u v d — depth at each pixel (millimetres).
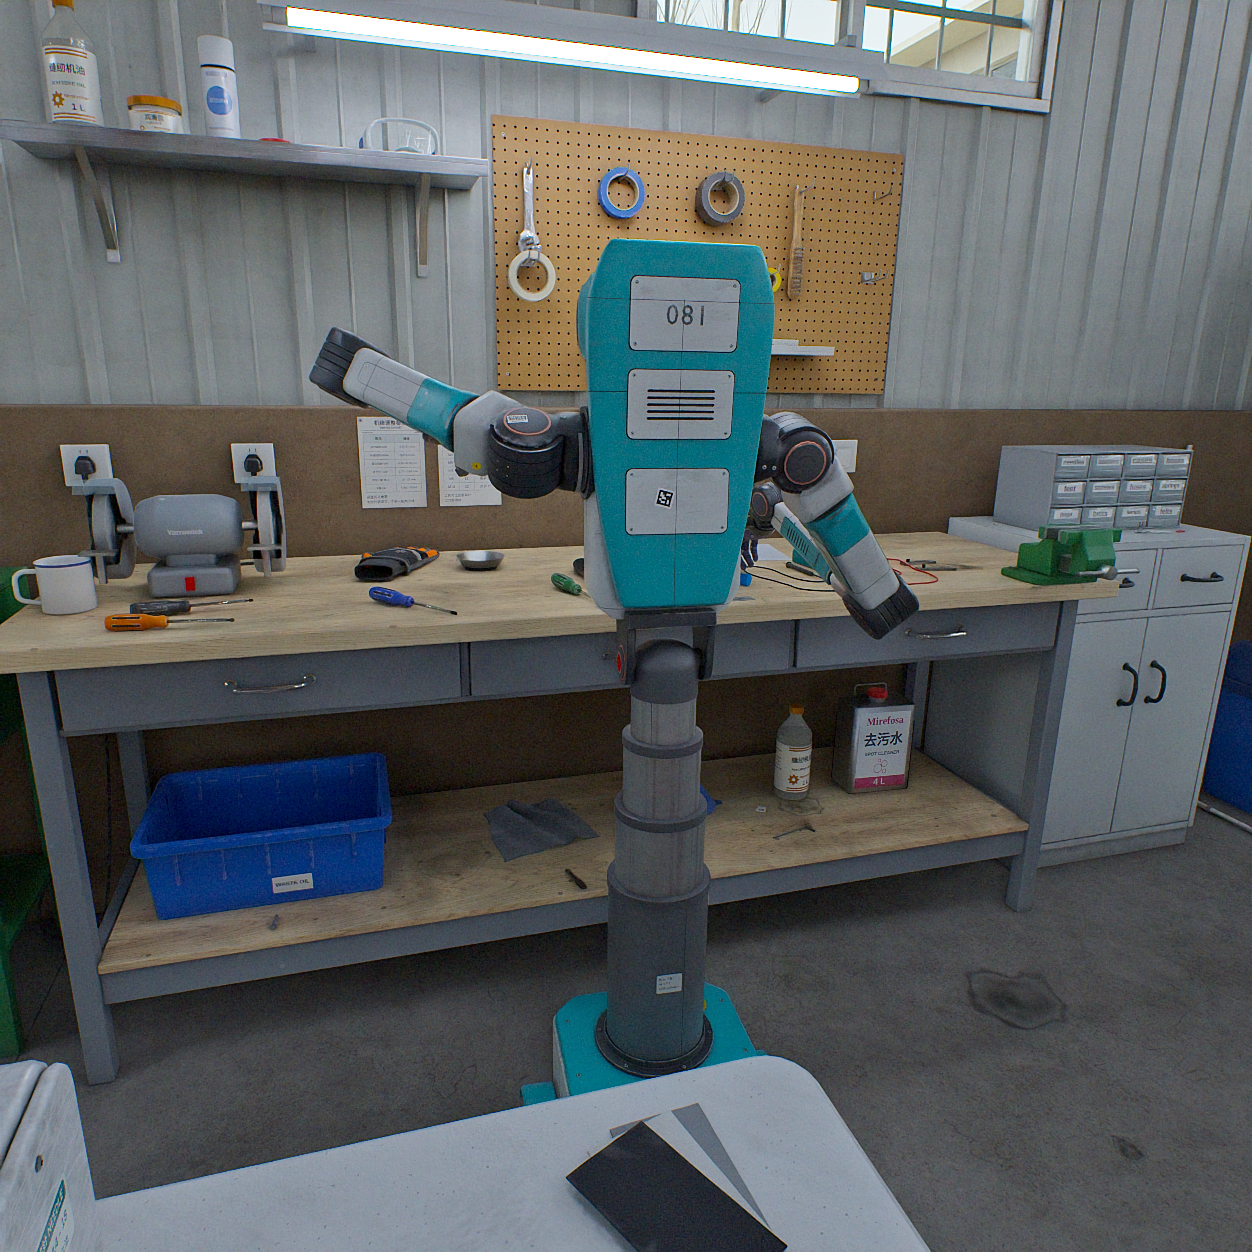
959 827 2159
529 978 1974
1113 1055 1776
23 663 1390
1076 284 2680
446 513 2175
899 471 2510
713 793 2313
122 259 1965
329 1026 1820
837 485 1312
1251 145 2731
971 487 2593
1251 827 2657
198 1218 574
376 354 1309
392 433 2089
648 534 1220
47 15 1809
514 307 2205
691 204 2265
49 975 1959
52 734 1482
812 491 1315
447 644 1636
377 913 1780
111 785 2113
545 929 1869
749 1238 557
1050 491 2311
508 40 1698
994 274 2592
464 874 1922
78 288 1944
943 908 2260
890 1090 1680
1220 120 2677
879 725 2285
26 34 1818
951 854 2144
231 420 1985
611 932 1411
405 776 2320
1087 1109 1644
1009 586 1916
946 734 2669
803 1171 615
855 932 2157
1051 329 2695
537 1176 608
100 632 1480
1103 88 2539
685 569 1242
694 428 1196
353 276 2107
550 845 2030
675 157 2224
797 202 2320
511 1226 572
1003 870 2440
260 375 2104
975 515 2623
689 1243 553
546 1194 594
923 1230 1405
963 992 1952
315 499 2079
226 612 1613
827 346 2472
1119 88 2542
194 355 2045
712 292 1144
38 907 2007
